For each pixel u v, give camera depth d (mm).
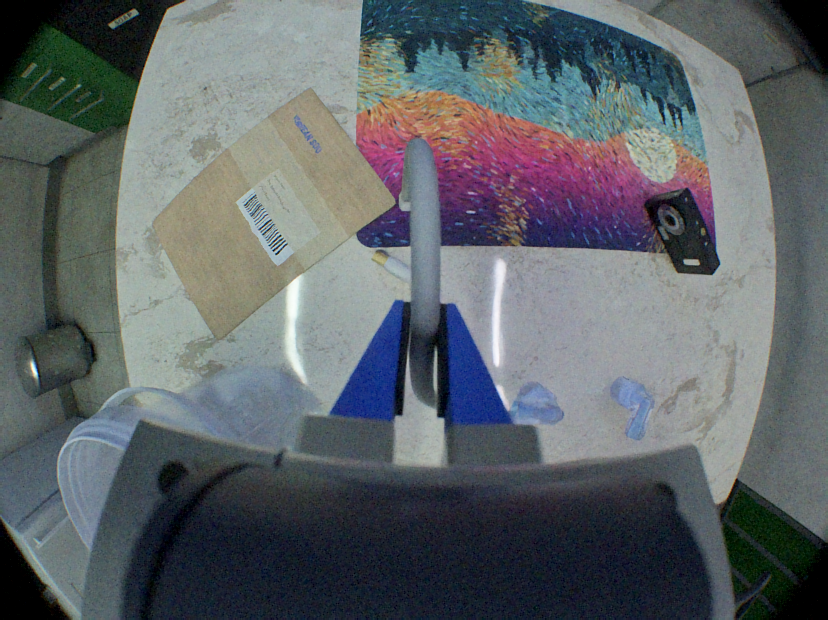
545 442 327
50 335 762
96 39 310
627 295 314
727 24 318
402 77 269
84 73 396
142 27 374
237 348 294
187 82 252
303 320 295
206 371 294
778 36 216
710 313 327
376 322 300
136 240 271
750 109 297
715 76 287
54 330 805
